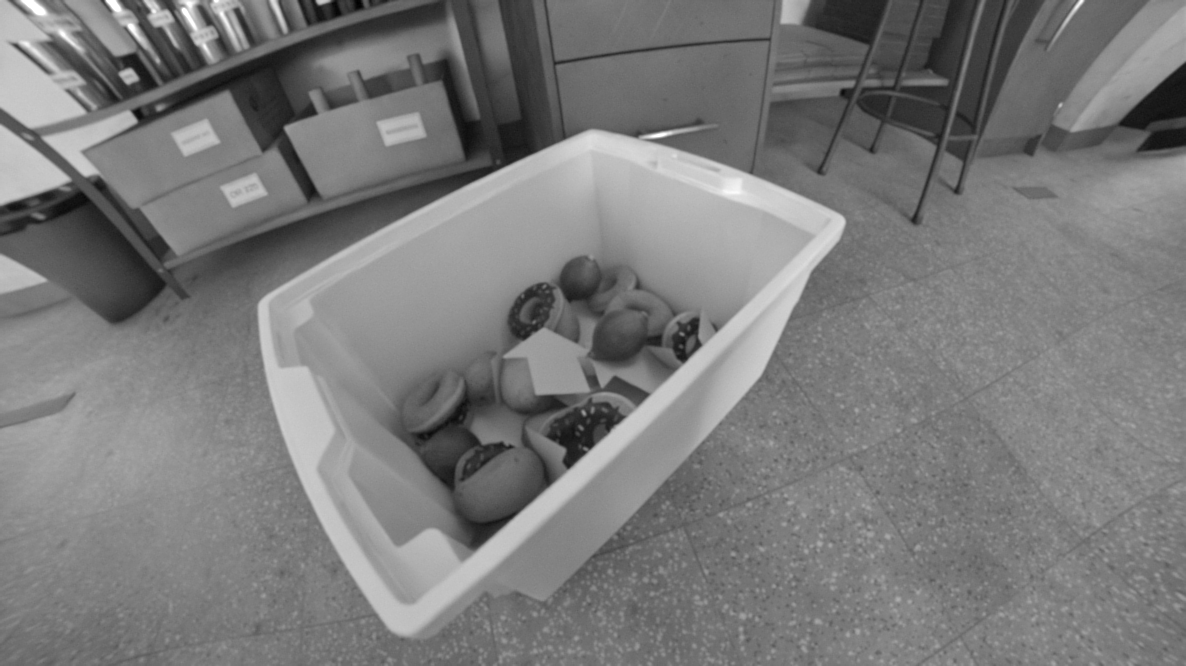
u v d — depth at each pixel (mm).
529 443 507
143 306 939
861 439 518
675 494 501
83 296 817
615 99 670
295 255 997
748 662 366
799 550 436
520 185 558
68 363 817
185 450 601
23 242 683
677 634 394
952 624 347
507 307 650
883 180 981
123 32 722
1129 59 893
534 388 485
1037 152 1114
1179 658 298
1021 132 984
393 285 497
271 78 876
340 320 467
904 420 527
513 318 627
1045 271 699
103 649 387
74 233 738
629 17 578
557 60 600
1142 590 330
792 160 1079
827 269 757
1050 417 485
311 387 307
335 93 990
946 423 513
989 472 453
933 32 915
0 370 833
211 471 570
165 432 631
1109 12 747
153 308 933
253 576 455
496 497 410
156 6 643
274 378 318
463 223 525
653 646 389
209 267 1032
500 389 545
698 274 584
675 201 544
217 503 530
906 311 665
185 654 383
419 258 505
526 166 551
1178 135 1023
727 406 535
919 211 815
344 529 227
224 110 706
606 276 714
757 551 442
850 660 349
